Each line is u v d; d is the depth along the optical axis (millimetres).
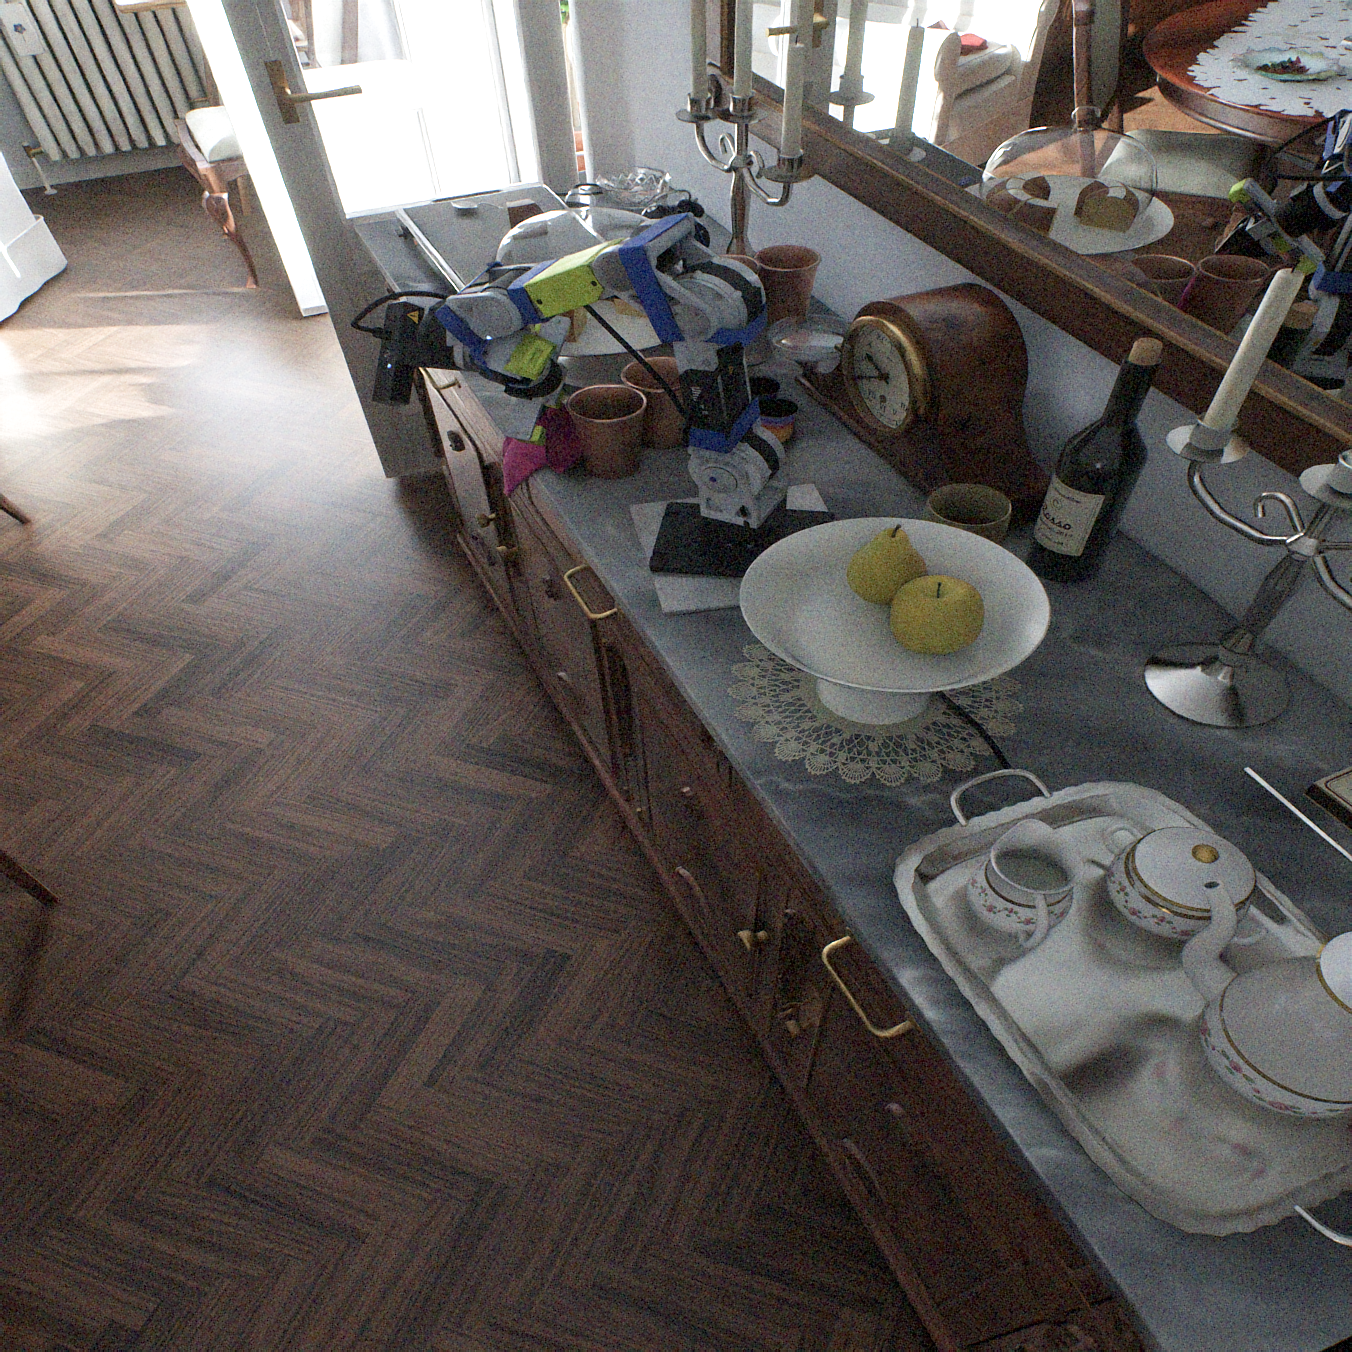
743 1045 1703
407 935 1855
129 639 2393
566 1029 1729
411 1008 1761
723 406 1030
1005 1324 1074
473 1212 1539
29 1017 1766
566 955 1821
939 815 954
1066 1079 783
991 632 975
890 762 997
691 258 979
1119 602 1142
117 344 3325
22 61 3774
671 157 1902
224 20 2706
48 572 2563
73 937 1869
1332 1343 668
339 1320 1448
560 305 1003
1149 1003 822
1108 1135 754
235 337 3337
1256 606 947
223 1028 1744
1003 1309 1059
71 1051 1723
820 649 975
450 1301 1461
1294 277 797
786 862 1101
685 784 1383
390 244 1797
